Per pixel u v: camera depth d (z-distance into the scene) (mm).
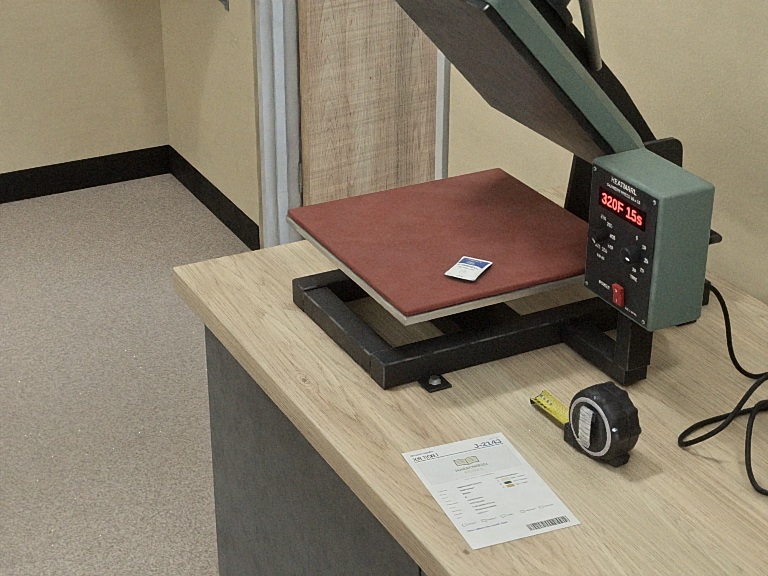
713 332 2152
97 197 4648
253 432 2277
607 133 1942
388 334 2144
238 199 4315
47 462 3286
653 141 2154
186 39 4433
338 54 4002
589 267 1962
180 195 4664
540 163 2785
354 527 1980
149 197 4649
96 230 4420
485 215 2191
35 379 3618
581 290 2274
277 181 4101
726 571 1643
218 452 2463
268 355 2086
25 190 4620
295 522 2189
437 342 2039
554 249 2083
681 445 1864
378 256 2061
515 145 2853
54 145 4609
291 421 1998
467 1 1812
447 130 3111
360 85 4086
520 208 2215
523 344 2085
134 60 4620
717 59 2265
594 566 1651
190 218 4502
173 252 4281
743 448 1871
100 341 3794
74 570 2936
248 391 2258
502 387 2007
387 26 4066
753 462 1842
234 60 4110
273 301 2238
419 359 2006
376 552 1928
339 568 2063
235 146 4245
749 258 2295
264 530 2329
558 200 2593
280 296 2253
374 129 4174
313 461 2068
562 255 2065
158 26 4612
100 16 4511
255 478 2315
